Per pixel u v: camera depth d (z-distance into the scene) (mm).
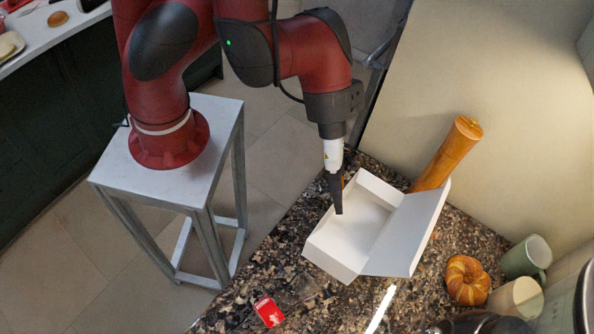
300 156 1897
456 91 517
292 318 500
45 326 1060
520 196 560
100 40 1232
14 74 919
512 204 584
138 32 430
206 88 2184
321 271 561
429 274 576
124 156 675
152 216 1524
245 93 2195
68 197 1500
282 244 586
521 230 607
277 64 370
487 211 639
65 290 1193
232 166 1025
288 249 581
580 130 404
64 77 1114
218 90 2184
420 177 614
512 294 474
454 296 534
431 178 581
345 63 455
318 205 650
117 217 764
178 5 423
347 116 491
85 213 1463
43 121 1157
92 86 1325
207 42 490
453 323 418
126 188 625
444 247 618
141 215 1516
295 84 2323
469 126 481
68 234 1371
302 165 1857
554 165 472
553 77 390
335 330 494
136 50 437
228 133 758
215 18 342
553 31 350
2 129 966
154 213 1536
